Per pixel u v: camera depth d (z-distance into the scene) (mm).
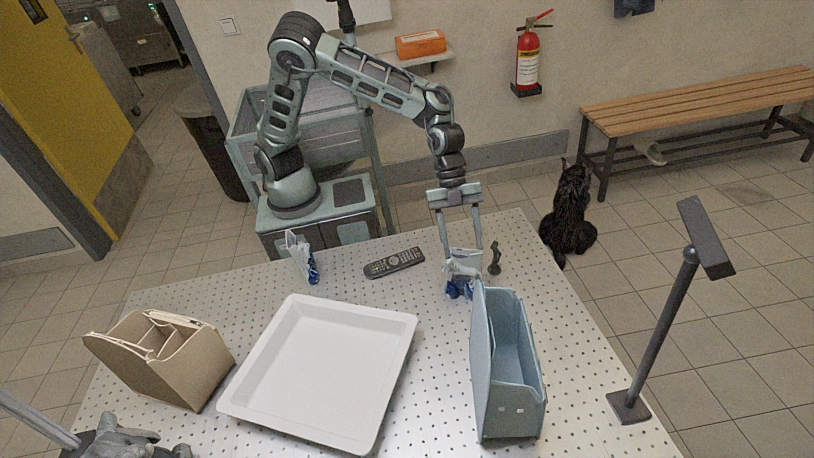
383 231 2233
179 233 2728
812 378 1514
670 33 2207
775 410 1453
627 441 765
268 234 1352
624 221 2259
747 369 1570
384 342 987
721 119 2602
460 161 966
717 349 1644
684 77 2382
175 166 3455
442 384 897
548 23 2087
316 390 917
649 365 698
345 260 1233
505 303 824
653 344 664
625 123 2153
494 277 1105
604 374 866
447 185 960
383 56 2018
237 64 2008
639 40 2208
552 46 2164
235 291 1197
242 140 1368
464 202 970
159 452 769
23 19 2382
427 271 1154
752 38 2289
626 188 2462
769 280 1851
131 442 695
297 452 830
